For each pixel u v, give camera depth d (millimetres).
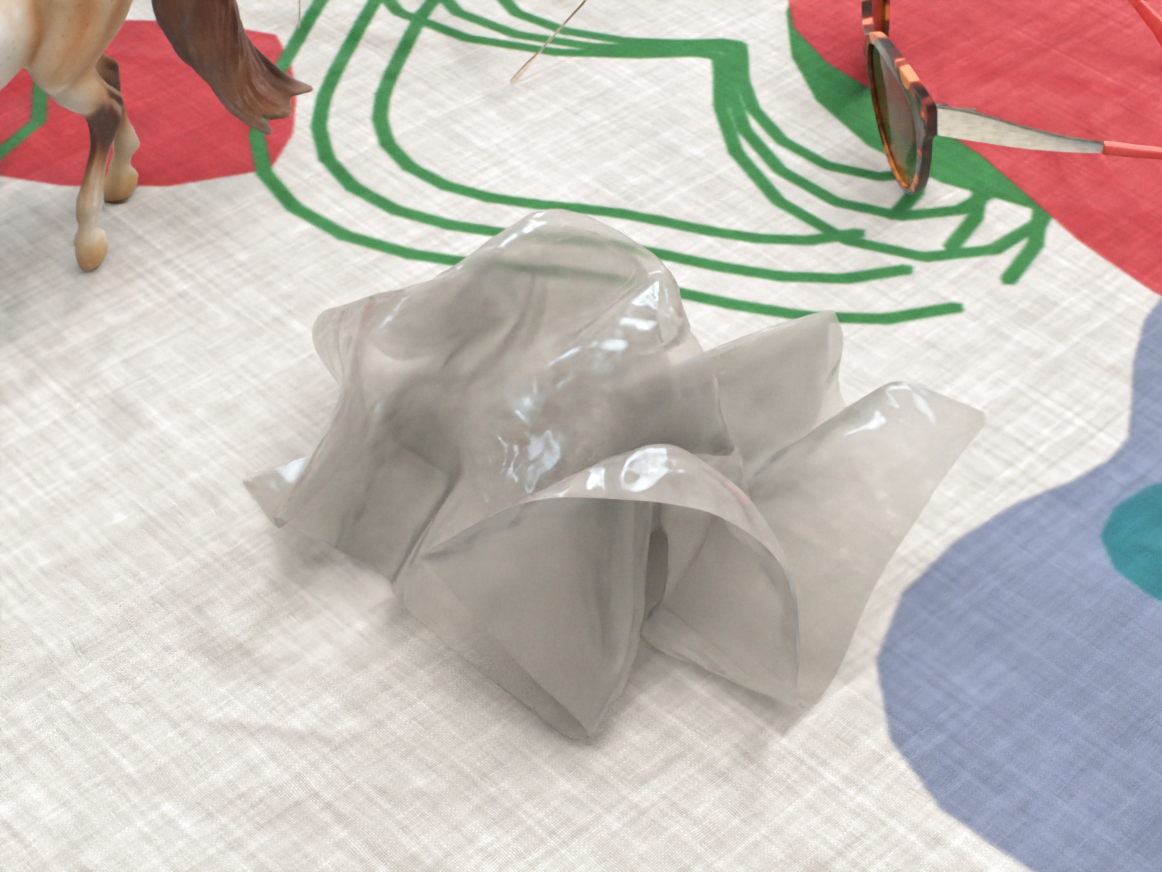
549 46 803
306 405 640
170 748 537
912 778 541
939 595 591
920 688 564
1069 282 705
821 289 695
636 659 568
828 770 542
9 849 509
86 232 674
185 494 608
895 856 521
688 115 771
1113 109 791
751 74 795
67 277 682
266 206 716
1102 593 594
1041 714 559
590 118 766
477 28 811
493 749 542
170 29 669
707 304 686
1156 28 808
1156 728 557
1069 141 695
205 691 552
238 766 534
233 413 635
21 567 582
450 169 737
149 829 517
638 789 534
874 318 685
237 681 555
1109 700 564
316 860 513
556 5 827
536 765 539
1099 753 549
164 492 608
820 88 790
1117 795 539
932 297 695
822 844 523
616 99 777
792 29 822
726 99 780
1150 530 615
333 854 514
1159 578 600
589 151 750
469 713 551
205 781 529
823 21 828
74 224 704
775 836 525
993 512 618
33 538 591
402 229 709
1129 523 617
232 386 645
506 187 731
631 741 546
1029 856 523
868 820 530
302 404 640
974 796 537
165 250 695
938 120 690
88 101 644
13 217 706
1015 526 614
